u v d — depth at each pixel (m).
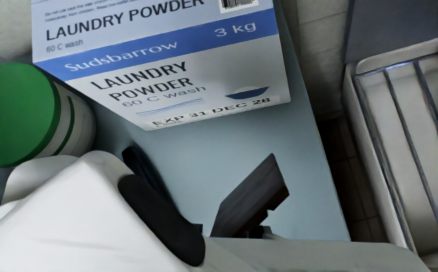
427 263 0.868
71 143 0.544
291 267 0.199
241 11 0.333
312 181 0.537
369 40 0.863
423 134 1.105
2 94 0.511
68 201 0.108
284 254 0.213
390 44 0.910
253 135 0.564
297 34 0.802
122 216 0.105
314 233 0.521
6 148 0.491
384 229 1.016
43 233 0.107
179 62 0.395
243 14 0.333
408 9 0.771
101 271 0.104
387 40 0.885
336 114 1.427
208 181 0.558
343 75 1.082
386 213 0.931
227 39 0.367
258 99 0.535
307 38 0.829
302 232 0.524
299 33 0.800
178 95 0.476
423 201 1.063
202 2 0.340
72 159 0.467
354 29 0.797
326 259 0.209
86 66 0.372
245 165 0.556
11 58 0.652
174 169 0.569
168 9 0.343
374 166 0.920
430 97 0.895
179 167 0.569
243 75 0.451
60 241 0.106
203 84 0.457
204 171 0.562
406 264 0.207
